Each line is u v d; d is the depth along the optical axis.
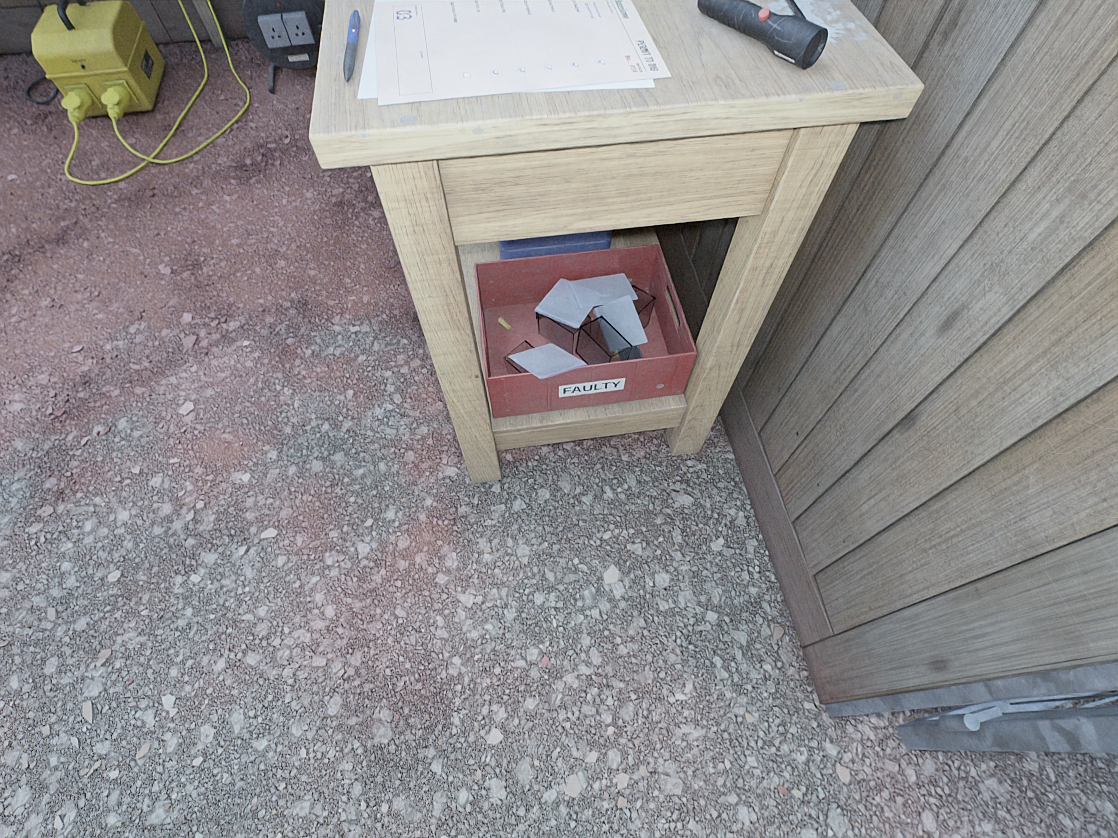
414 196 0.619
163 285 1.601
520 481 1.298
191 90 2.111
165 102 2.065
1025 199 0.534
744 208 0.727
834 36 0.615
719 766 1.011
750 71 0.577
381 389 1.427
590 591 1.172
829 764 1.018
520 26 0.617
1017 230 0.545
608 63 0.580
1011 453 0.586
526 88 0.555
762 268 0.810
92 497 1.269
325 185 1.835
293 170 1.874
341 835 0.958
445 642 1.117
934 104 0.623
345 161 0.540
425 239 0.671
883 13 0.684
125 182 1.833
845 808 0.984
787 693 1.075
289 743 1.026
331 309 1.561
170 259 1.655
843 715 1.000
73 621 1.132
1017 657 0.604
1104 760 1.025
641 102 0.547
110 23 1.853
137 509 1.255
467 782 0.998
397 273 1.635
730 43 0.606
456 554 1.208
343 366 1.460
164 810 0.973
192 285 1.603
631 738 1.035
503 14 0.631
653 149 0.632
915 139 0.656
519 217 0.683
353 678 1.082
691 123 0.563
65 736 1.028
